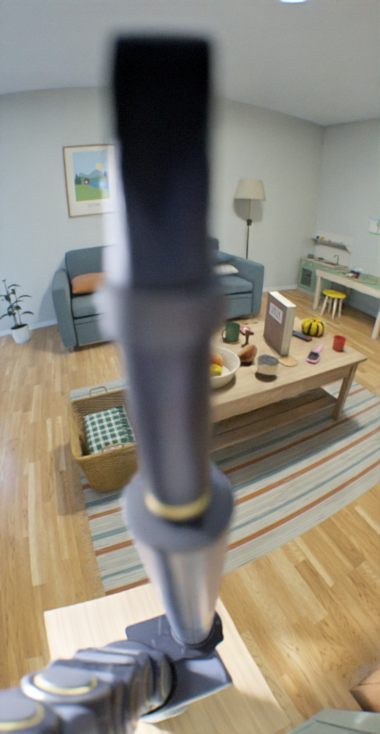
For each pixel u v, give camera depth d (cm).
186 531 10.8
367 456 139.5
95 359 230.4
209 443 9.5
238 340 153.0
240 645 41.3
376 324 261.3
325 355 141.2
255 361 135.1
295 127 288.2
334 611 76.9
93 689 10.5
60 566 91.3
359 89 171.1
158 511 10.8
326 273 303.4
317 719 40.6
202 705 31.4
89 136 217.5
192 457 9.0
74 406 138.5
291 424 163.9
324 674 58.4
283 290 410.4
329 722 35.5
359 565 90.7
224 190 302.8
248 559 97.2
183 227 5.3
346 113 237.2
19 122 181.9
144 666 17.9
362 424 161.6
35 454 140.7
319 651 65.5
